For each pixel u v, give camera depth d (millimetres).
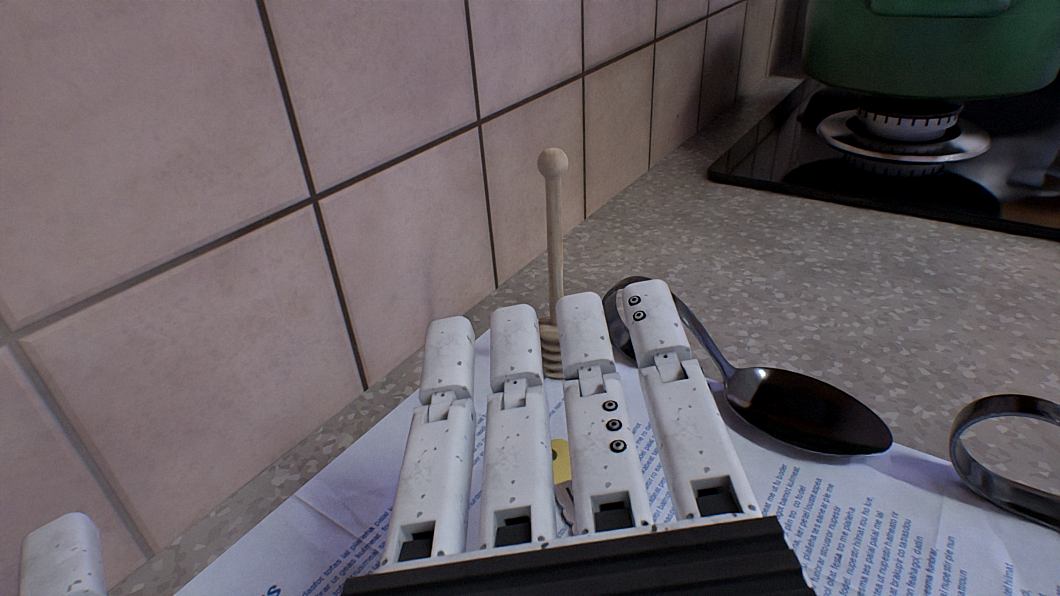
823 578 201
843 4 434
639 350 161
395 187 276
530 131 352
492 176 334
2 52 154
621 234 413
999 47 397
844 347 299
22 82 159
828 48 457
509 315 179
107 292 188
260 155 218
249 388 240
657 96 484
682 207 442
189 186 200
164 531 226
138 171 187
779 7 692
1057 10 388
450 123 295
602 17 384
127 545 216
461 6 280
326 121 237
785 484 233
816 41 470
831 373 284
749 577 89
